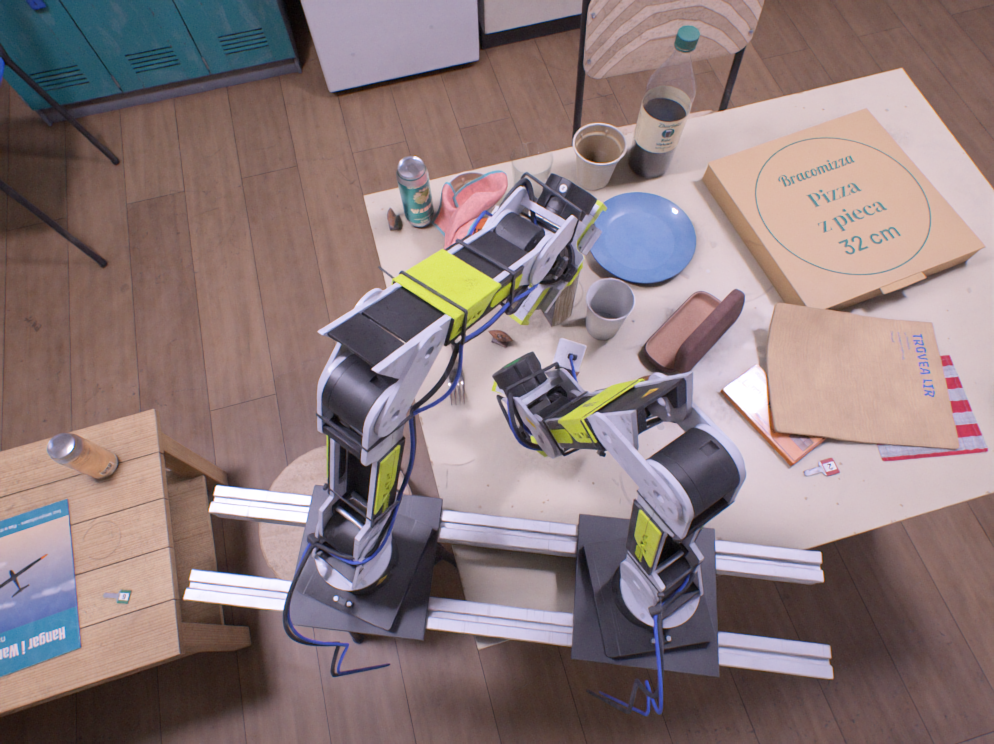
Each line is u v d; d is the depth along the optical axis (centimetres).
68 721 148.6
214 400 180.0
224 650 147.4
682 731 145.6
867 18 236.2
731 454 47.7
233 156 215.3
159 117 222.8
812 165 111.2
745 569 84.9
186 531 151.1
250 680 151.3
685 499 46.7
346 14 196.5
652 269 107.8
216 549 163.6
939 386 98.5
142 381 182.7
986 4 237.8
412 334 50.6
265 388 181.2
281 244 200.8
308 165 213.3
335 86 218.5
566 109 221.2
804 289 101.4
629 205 112.7
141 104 225.2
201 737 146.8
